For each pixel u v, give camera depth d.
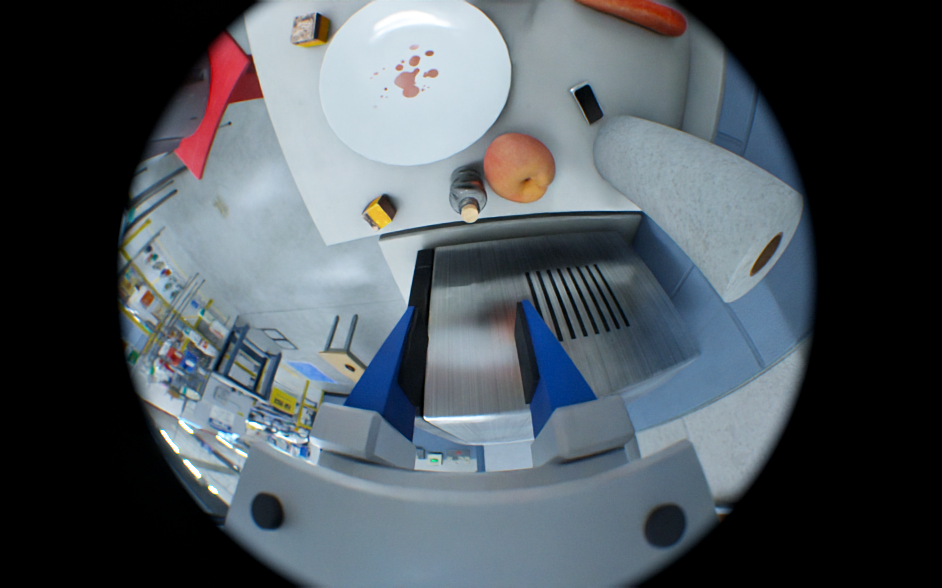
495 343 0.244
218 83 0.122
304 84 0.147
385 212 0.262
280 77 0.129
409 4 0.097
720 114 0.108
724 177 0.074
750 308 0.131
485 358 0.232
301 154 0.211
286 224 1.203
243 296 1.706
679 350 0.186
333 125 0.181
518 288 0.296
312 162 0.223
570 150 0.235
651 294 0.253
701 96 0.117
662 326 0.215
